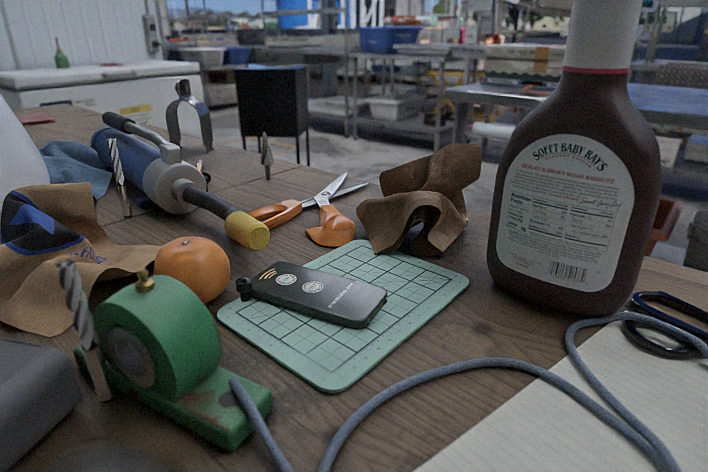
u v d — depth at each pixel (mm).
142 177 535
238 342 317
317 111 4947
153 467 160
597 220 302
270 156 639
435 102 7045
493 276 375
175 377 233
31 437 222
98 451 163
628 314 322
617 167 287
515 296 370
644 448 227
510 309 353
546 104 308
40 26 2898
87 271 343
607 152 287
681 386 273
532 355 303
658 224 1759
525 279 348
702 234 1533
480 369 291
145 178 523
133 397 267
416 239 443
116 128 636
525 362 288
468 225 503
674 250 1853
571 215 310
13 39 2808
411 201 421
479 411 259
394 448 236
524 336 322
